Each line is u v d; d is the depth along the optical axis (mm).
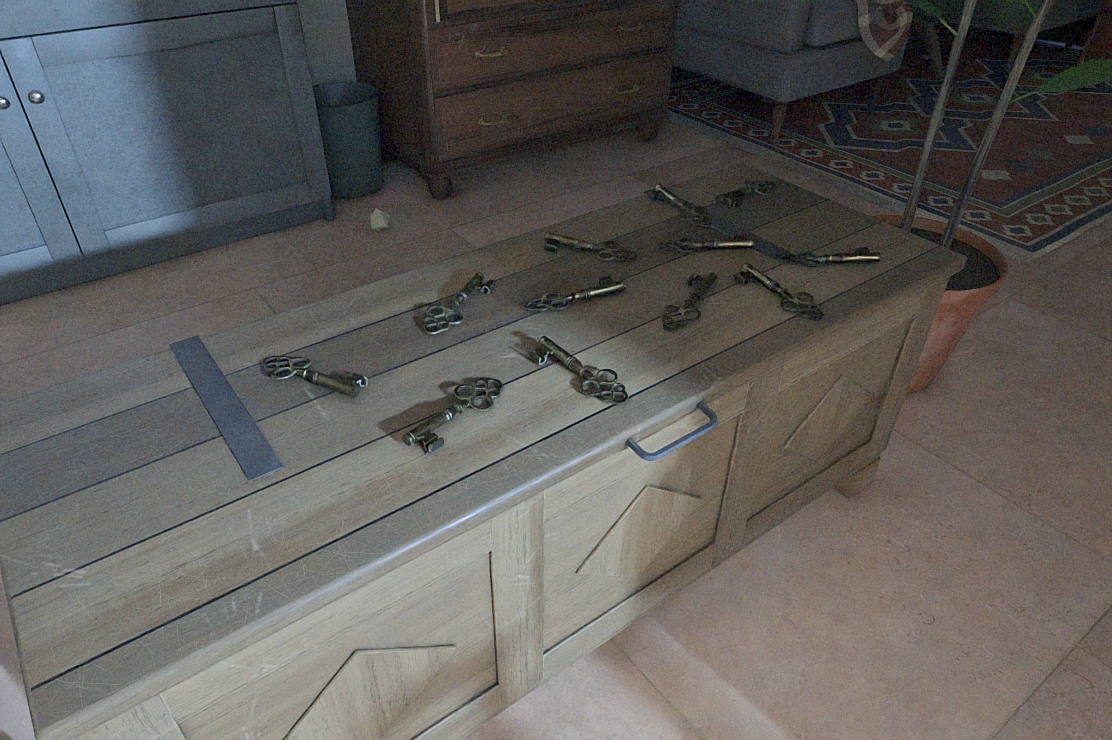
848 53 2813
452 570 791
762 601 1258
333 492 763
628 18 2539
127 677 602
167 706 644
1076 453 1550
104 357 1781
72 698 588
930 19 4500
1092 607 1254
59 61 1733
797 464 1216
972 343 1859
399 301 1051
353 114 2319
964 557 1335
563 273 1116
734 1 2754
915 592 1275
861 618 1234
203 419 850
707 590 1274
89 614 648
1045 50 4014
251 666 681
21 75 1705
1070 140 2957
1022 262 2186
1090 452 1552
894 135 2983
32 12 1662
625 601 1077
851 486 1421
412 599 784
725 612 1240
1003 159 2795
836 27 2690
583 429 843
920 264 1148
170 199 2031
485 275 1109
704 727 1087
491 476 783
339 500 755
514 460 802
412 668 838
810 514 1411
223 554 700
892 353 1224
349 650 763
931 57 3436
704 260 1151
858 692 1131
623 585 1058
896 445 1564
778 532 1376
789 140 2929
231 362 935
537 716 1098
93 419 848
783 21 2624
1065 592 1278
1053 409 1661
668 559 1103
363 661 778
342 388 872
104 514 737
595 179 2630
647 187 2580
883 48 2807
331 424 845
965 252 1647
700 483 1045
